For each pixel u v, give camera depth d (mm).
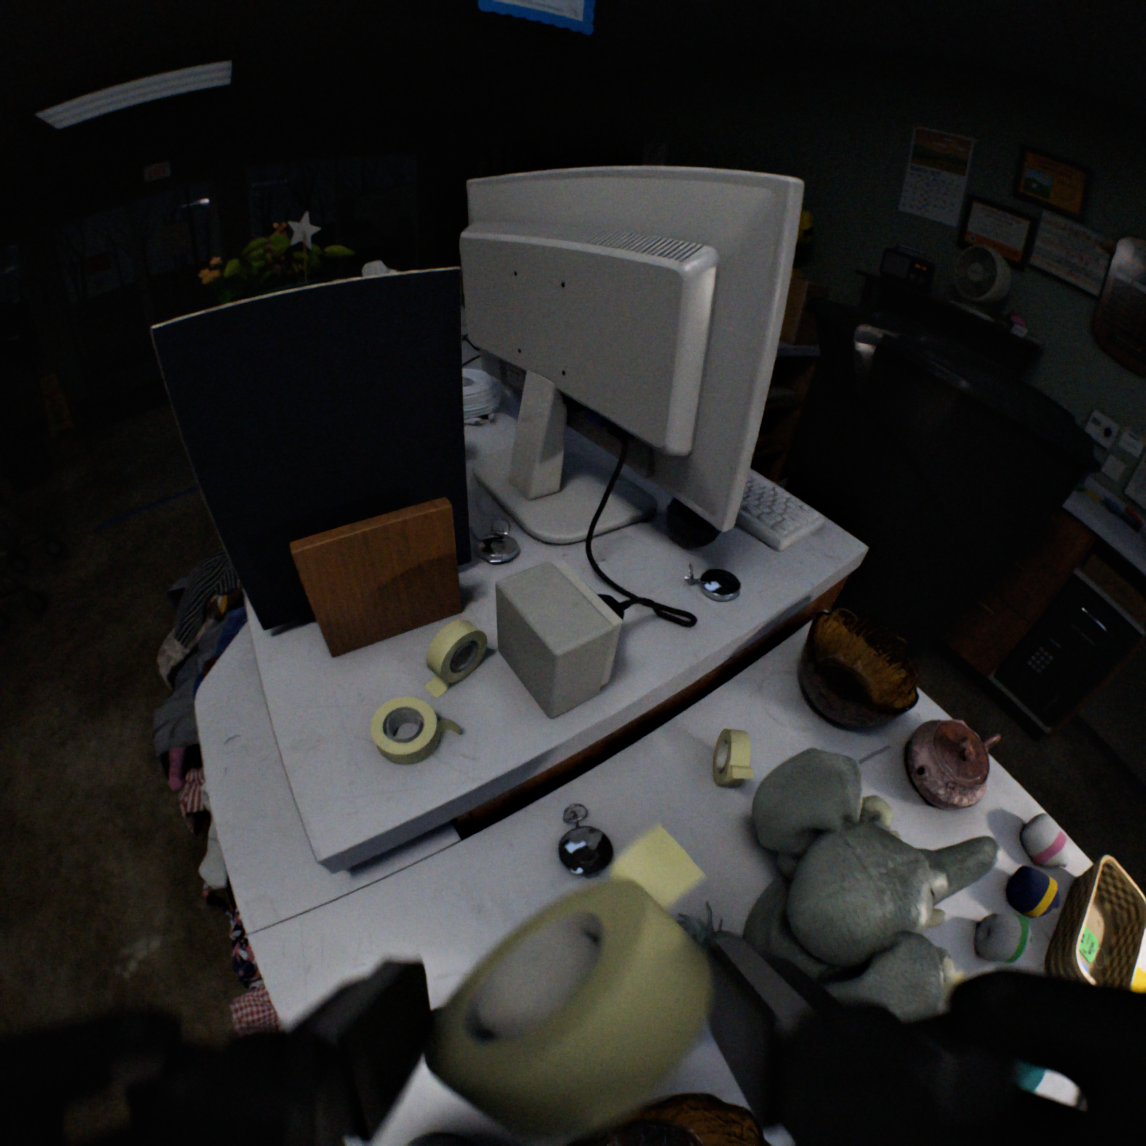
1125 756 1227
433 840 385
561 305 450
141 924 806
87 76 689
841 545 632
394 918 329
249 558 383
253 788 396
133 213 2790
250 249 888
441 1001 283
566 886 363
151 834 1001
